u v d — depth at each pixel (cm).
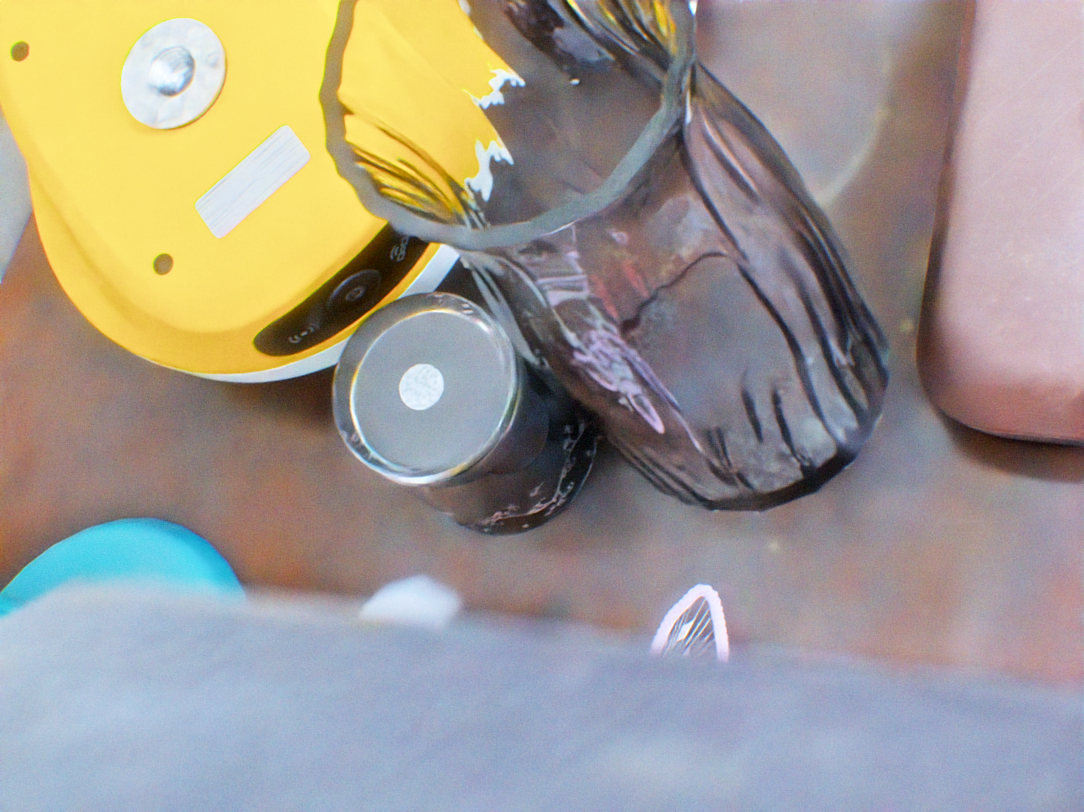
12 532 53.5
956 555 43.8
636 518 46.9
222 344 45.3
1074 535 42.9
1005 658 42.7
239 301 44.0
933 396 41.9
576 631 46.6
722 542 45.9
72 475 53.3
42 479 53.7
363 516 49.6
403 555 48.9
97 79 46.8
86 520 52.7
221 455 51.7
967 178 40.9
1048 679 42.2
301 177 44.0
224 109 45.2
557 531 47.5
